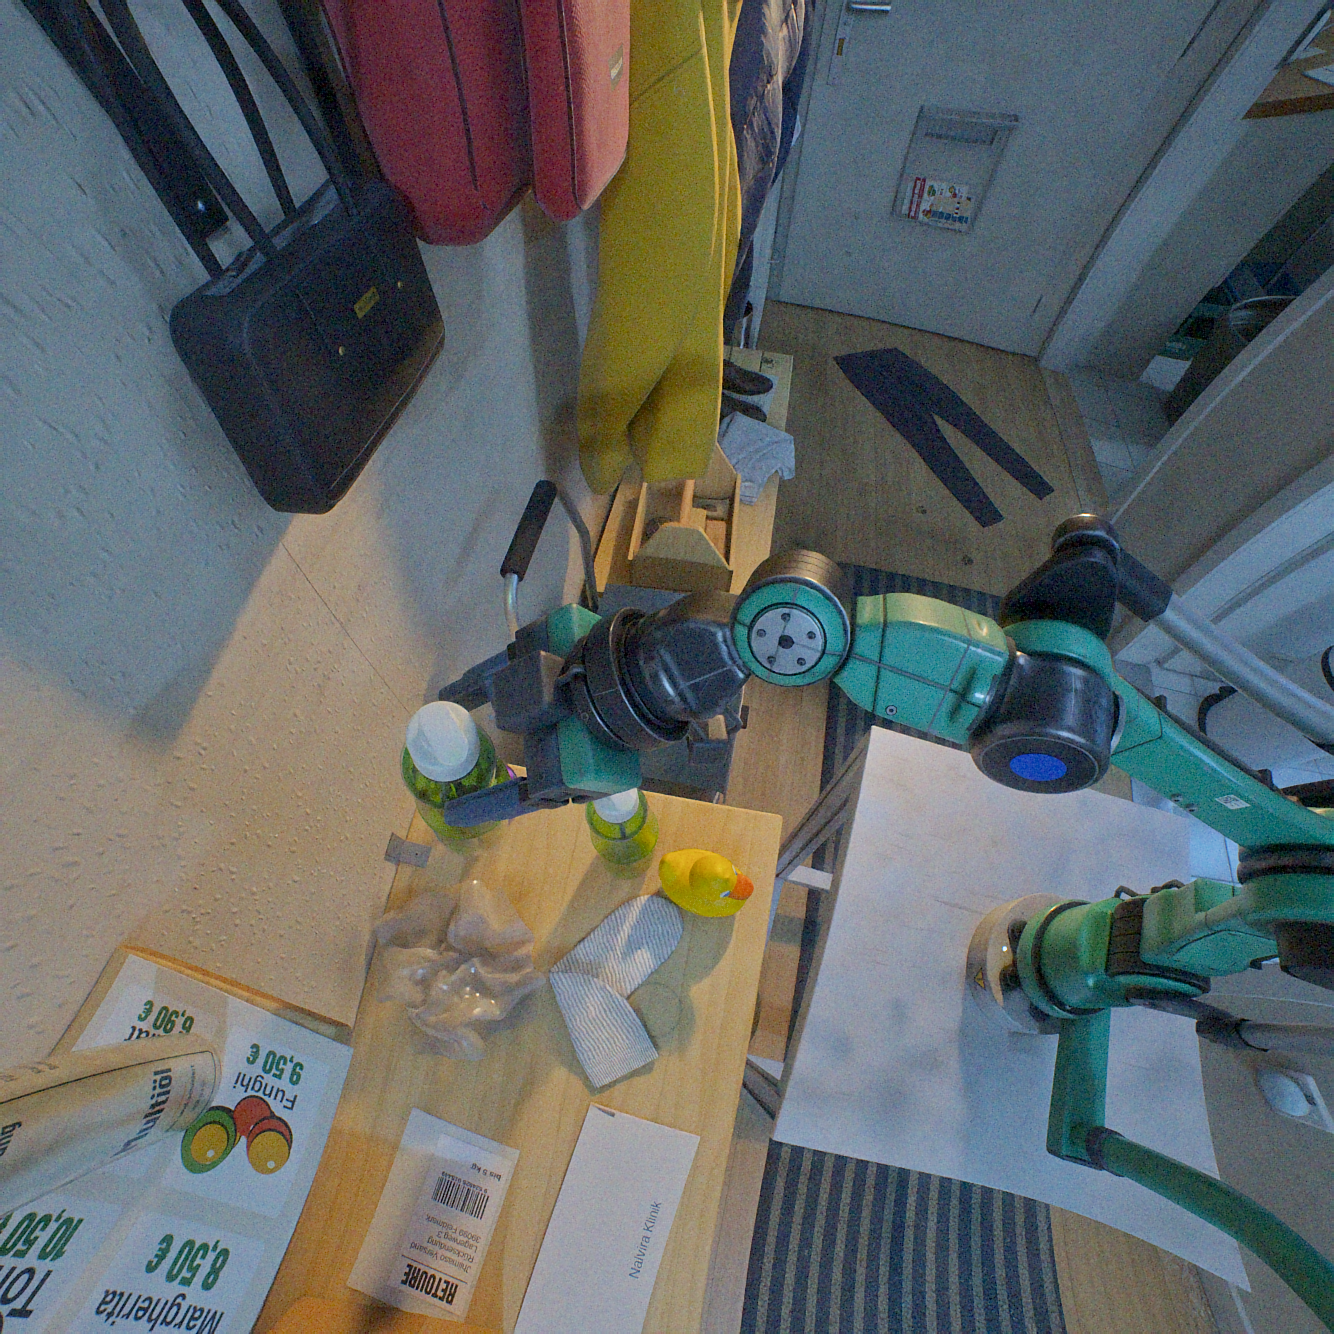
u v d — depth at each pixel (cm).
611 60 31.2
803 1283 104.0
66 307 21.4
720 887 55.3
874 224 210.4
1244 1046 32.9
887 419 216.9
